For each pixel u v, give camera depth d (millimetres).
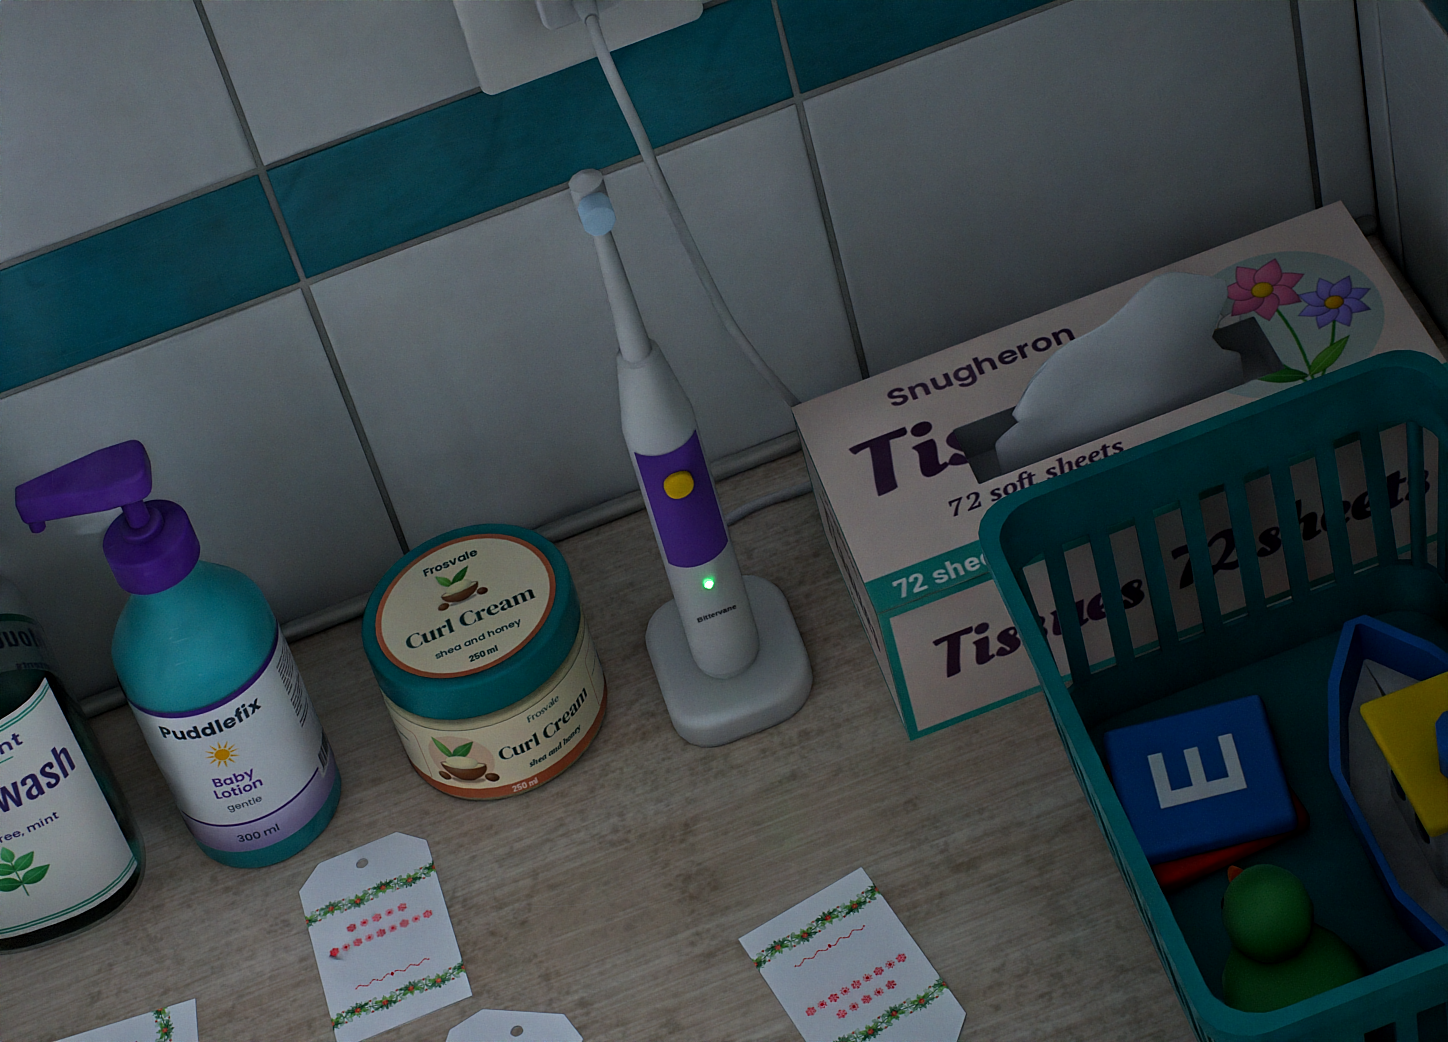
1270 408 1189
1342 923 1162
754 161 1310
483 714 1263
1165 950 1043
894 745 1270
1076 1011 1167
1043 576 1236
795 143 1310
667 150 1298
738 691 1285
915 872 1225
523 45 1209
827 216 1338
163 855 1317
